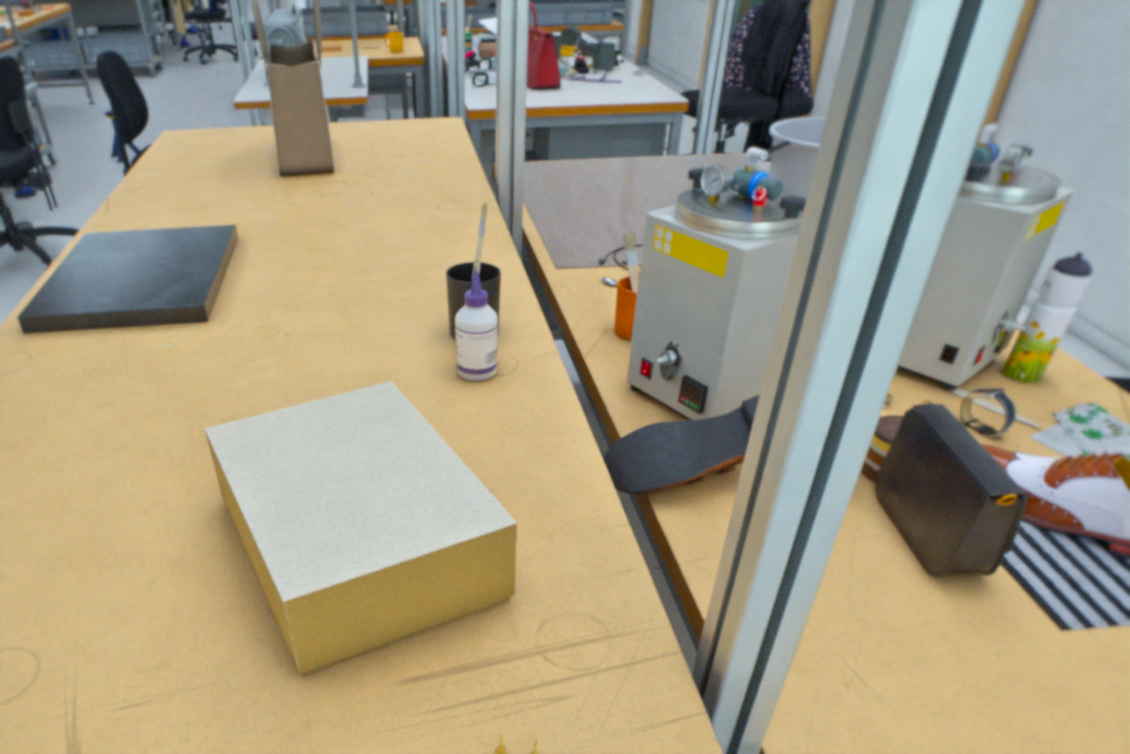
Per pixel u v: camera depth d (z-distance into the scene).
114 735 0.673
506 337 1.246
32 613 0.788
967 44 0.395
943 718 0.839
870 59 0.431
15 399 1.124
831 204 0.480
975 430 1.272
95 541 0.874
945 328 1.323
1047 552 1.039
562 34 4.241
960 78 0.403
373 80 4.966
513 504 0.913
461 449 1.003
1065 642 0.918
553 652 0.738
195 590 0.810
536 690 0.703
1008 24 0.390
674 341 1.251
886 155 0.424
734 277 1.111
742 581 0.637
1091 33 3.000
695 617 0.985
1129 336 2.951
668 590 2.079
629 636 0.751
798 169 1.785
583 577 0.816
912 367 1.389
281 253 1.552
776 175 1.849
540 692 0.701
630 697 0.695
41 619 0.782
